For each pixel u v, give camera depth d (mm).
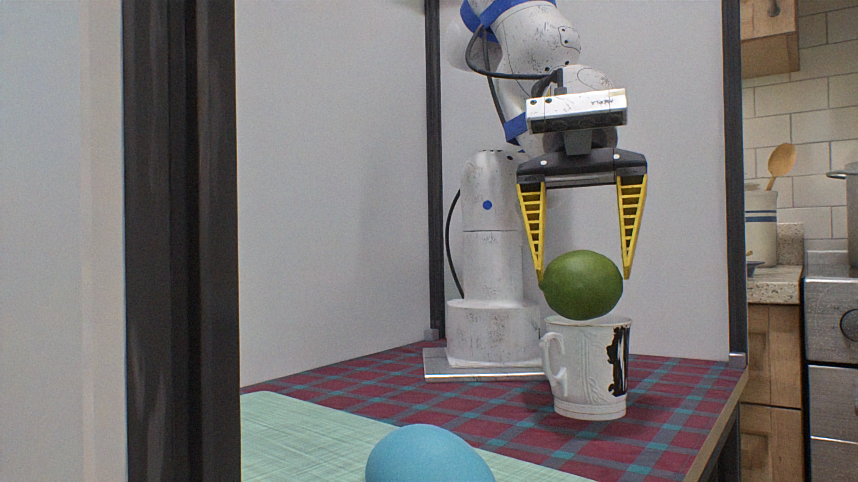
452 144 1042
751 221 1278
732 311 781
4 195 93
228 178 99
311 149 809
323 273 824
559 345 557
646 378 714
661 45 849
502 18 718
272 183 750
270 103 750
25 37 89
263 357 732
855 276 888
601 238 897
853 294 811
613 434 510
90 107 80
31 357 88
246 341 711
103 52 82
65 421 82
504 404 610
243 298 709
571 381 556
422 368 794
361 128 899
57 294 83
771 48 1228
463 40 802
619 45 882
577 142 564
